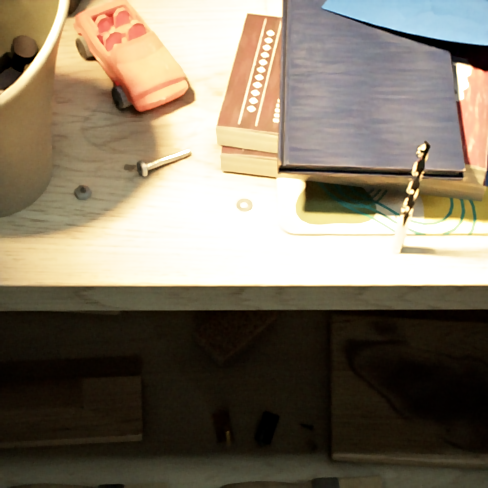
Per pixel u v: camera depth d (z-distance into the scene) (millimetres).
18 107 663
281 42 801
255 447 1394
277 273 740
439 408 1414
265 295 746
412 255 753
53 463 1371
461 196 779
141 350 1475
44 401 1403
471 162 744
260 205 775
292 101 760
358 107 757
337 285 738
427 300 757
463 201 780
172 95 813
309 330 1503
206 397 1435
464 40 774
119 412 1397
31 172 739
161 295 743
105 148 803
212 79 850
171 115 825
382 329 1484
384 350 1465
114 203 772
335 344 1468
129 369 1456
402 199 779
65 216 763
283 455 1388
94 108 827
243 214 770
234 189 783
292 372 1462
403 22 802
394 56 791
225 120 764
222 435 1399
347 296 750
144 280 733
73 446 1386
